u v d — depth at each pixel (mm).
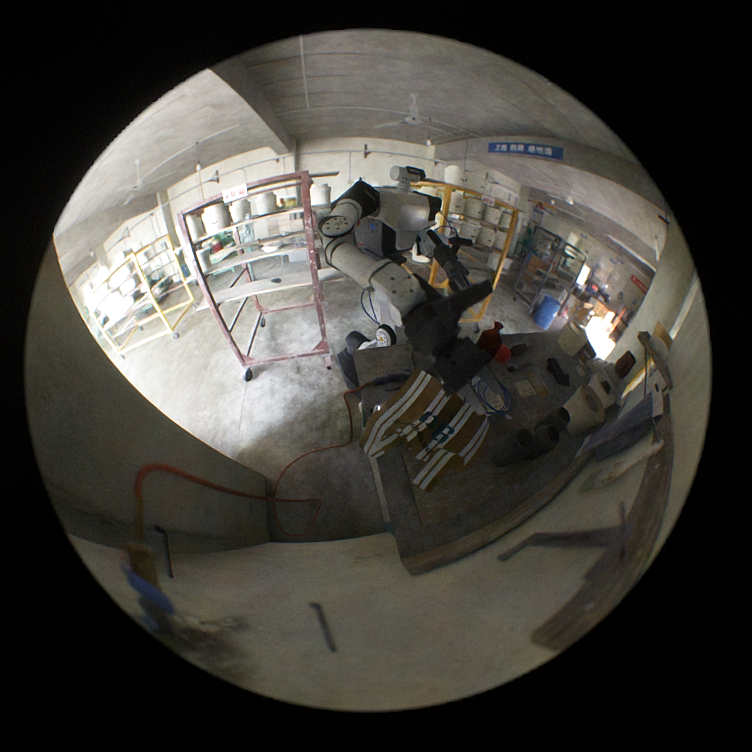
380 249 744
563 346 840
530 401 622
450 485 442
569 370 738
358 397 1506
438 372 338
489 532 298
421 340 333
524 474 433
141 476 91
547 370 732
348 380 1486
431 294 357
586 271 2140
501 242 1390
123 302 1377
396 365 728
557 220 4115
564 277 2035
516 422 552
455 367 302
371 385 668
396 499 437
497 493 411
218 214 691
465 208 1185
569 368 748
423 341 331
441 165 3273
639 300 1739
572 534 80
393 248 727
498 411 584
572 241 5299
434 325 316
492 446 485
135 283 1355
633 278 1726
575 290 1819
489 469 460
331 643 57
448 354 310
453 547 301
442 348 326
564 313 2805
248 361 1528
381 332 1077
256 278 3077
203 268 913
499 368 731
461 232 1365
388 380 663
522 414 571
